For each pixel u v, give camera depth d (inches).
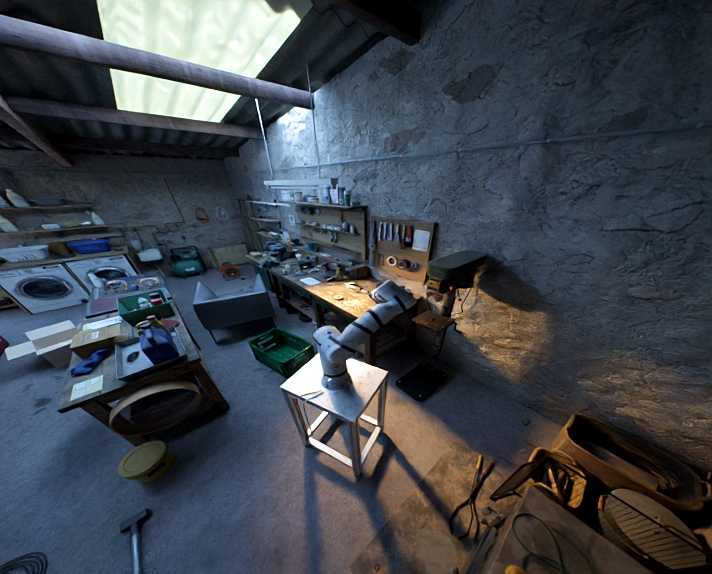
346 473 57.84
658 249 41.16
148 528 48.75
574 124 42.05
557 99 42.13
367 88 66.99
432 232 70.31
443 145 59.23
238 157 151.31
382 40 58.79
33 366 92.84
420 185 68.52
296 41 57.55
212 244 192.11
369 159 75.74
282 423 70.05
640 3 32.89
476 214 60.85
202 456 61.65
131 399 50.45
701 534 42.57
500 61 45.38
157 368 55.17
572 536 31.35
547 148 45.65
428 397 78.33
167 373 55.79
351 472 58.03
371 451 62.58
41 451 63.03
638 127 37.32
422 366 89.63
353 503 52.39
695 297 40.52
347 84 71.52
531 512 33.71
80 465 59.82
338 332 42.23
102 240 144.90
